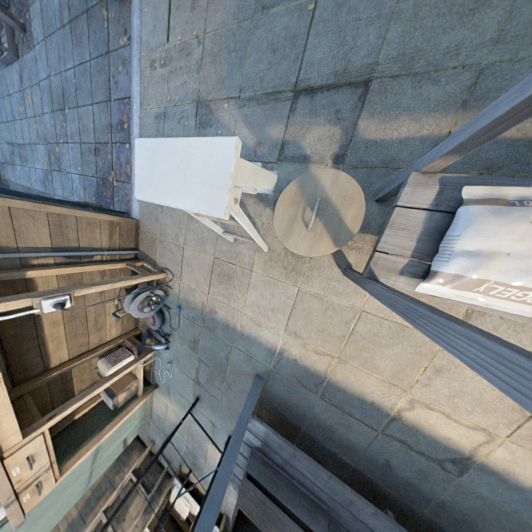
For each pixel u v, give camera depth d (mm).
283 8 642
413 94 525
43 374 1028
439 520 703
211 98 843
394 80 538
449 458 649
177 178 329
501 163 471
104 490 1653
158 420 1770
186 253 1124
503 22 432
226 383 1171
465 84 476
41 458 836
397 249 416
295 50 647
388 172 584
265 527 595
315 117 655
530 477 555
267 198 801
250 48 719
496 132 240
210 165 288
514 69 435
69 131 1555
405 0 499
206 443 1423
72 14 1234
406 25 507
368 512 597
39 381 988
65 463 1072
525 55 425
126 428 1480
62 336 1079
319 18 597
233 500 1386
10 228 764
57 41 1388
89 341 1245
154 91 1006
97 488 1654
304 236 492
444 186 360
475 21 450
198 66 845
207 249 1032
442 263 347
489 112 233
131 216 1342
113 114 1218
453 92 488
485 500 620
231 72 774
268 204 805
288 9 634
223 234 786
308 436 932
